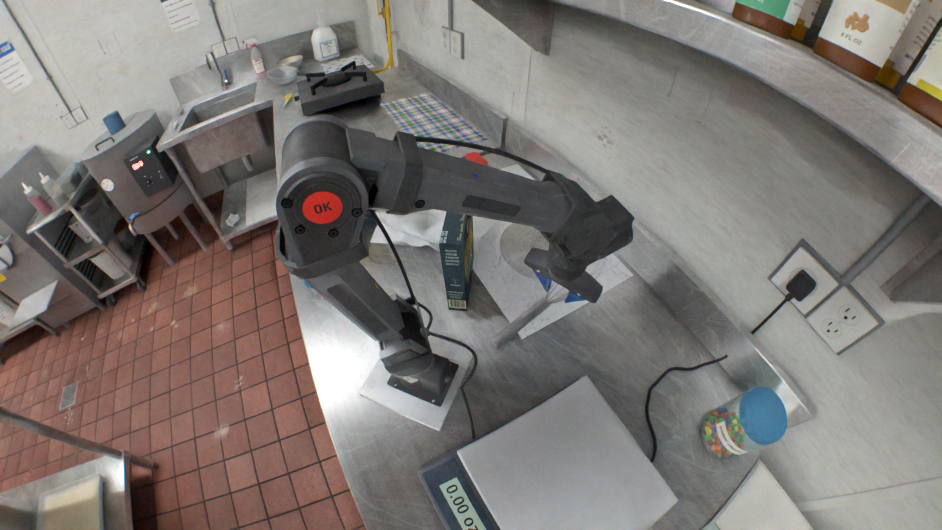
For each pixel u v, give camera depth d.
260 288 1.737
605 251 0.416
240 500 1.000
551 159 0.824
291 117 1.232
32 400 1.027
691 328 0.590
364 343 0.583
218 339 1.502
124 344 1.406
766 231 0.413
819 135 0.287
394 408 0.497
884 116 0.101
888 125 0.101
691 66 0.424
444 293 0.659
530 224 0.323
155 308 1.598
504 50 0.849
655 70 0.488
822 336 0.344
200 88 1.598
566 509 0.343
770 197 0.389
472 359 0.567
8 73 0.753
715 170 0.466
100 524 0.612
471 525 0.343
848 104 0.119
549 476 0.373
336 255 0.229
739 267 0.481
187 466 1.047
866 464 0.279
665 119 0.517
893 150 0.102
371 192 0.259
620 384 0.530
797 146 0.322
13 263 0.929
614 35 0.526
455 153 0.996
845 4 0.116
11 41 0.685
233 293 1.706
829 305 0.327
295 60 1.762
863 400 0.289
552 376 0.545
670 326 0.603
